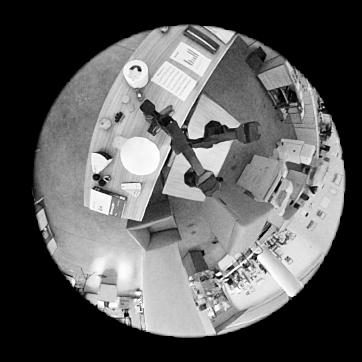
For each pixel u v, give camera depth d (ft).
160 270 4.416
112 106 1.619
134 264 8.477
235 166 7.254
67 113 2.605
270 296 13.730
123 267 8.228
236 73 4.328
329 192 9.238
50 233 3.706
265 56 3.223
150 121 2.000
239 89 4.865
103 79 2.682
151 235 5.078
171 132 1.042
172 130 1.028
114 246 6.647
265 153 7.933
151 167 2.015
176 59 1.543
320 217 9.701
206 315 5.350
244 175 7.329
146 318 2.316
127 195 2.571
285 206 6.081
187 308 2.859
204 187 1.519
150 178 2.612
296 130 7.835
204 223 8.797
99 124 1.533
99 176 2.032
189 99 2.094
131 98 1.692
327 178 9.949
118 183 2.358
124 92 1.579
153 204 5.014
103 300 6.514
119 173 2.274
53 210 3.773
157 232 5.253
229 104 5.147
